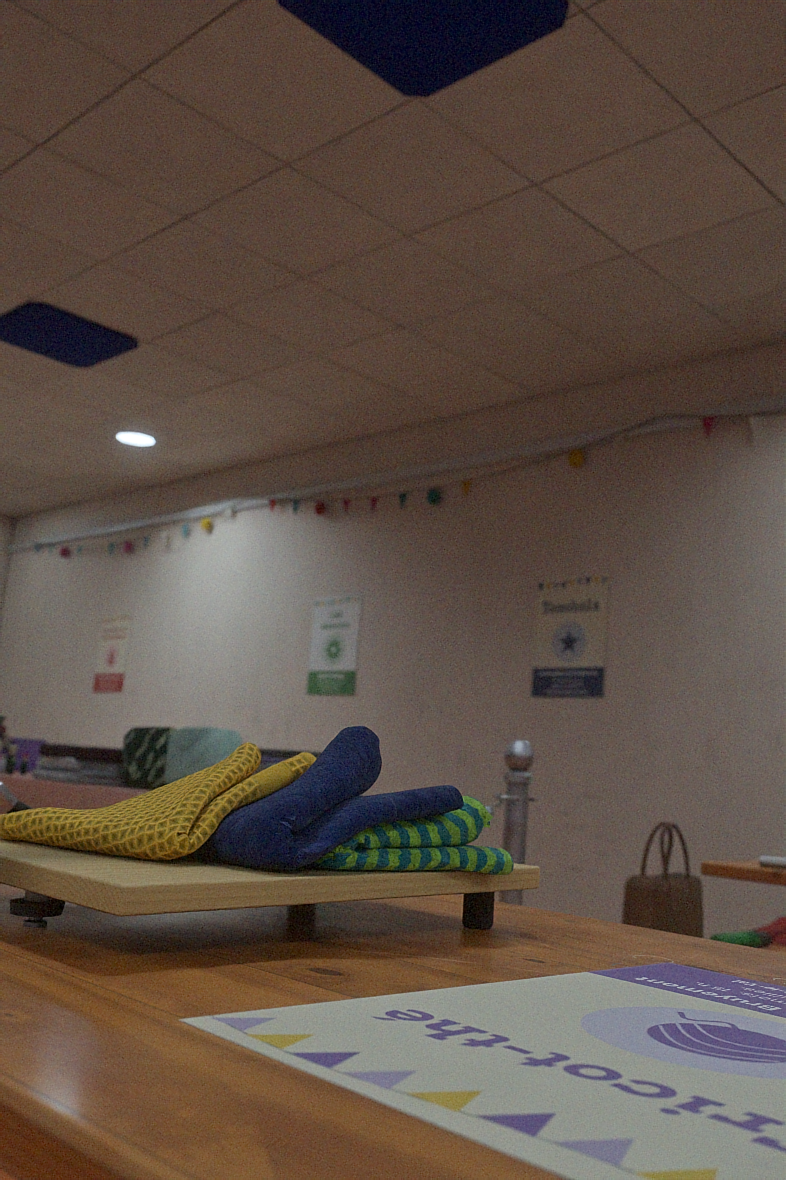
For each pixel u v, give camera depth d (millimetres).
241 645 7054
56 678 8694
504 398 5728
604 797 4939
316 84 3210
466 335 4949
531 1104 412
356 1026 514
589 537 5255
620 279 4287
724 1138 389
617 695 4986
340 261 4322
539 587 5411
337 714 6293
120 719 7920
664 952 834
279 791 792
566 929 921
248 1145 346
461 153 3506
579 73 3067
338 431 6517
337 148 3534
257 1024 502
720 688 4632
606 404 5324
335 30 2926
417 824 799
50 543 9112
